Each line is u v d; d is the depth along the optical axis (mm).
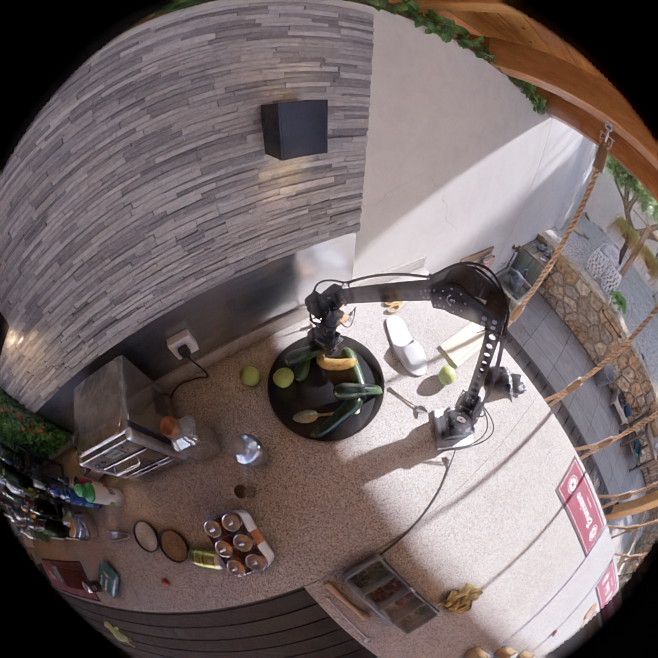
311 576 496
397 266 1096
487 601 363
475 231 1267
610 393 1696
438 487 660
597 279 1868
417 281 495
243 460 559
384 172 662
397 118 504
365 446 743
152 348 654
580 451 1398
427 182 780
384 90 407
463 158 744
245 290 738
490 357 452
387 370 891
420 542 558
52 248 221
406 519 607
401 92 424
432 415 798
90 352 470
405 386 857
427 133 585
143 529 484
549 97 454
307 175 530
